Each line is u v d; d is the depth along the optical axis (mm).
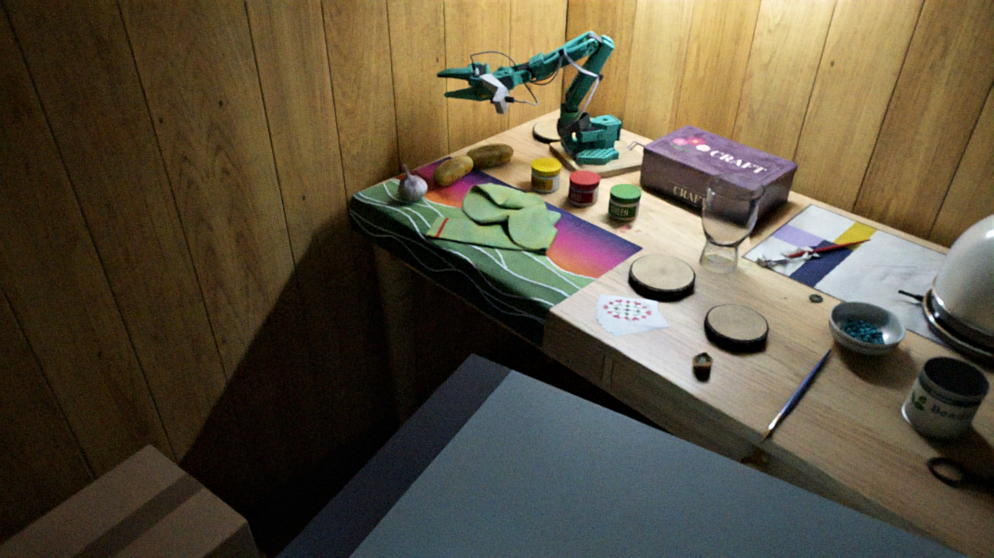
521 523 611
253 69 1178
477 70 1375
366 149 1414
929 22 1155
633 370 1022
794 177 1429
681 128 1453
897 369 1000
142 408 1304
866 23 1221
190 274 1257
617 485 643
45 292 1095
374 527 608
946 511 811
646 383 1071
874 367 1003
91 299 1150
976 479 839
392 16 1325
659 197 1389
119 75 1038
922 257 1223
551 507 624
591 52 1343
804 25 1295
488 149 1465
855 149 1322
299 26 1203
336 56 1278
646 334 1059
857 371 996
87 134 1042
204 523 1113
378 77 1361
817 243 1258
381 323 1662
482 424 702
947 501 822
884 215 1334
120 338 1215
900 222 1318
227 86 1160
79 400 1210
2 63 932
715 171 1302
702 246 1250
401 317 1542
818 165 1384
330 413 1670
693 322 1082
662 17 1490
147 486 1169
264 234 1331
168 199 1170
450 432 693
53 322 1123
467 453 672
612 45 1347
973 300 987
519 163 1503
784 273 1183
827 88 1312
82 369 1190
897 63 1213
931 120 1212
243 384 1448
